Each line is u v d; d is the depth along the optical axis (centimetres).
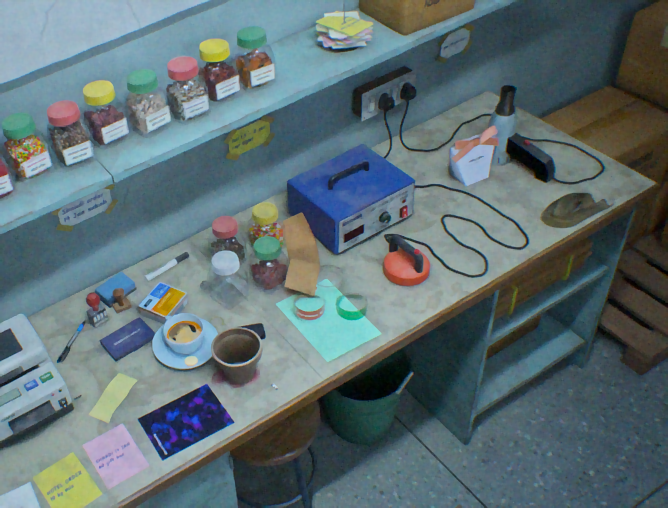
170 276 215.3
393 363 263.1
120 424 182.6
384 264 205.5
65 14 169.6
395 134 249.3
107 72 182.8
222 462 183.3
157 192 211.0
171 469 172.8
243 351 189.2
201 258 219.0
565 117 275.1
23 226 194.3
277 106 184.2
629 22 283.2
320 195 211.9
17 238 195.4
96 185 169.4
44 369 183.4
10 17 163.7
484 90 260.8
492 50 251.6
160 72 190.4
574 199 215.9
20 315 190.4
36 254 201.2
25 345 183.4
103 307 202.9
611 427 260.6
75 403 188.4
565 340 270.7
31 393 178.8
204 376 189.9
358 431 259.0
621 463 251.3
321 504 252.5
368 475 258.0
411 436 266.5
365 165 216.0
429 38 198.5
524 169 230.6
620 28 282.3
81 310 209.9
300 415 223.7
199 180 216.5
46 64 173.7
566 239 208.8
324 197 211.1
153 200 211.8
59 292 212.3
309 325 197.2
